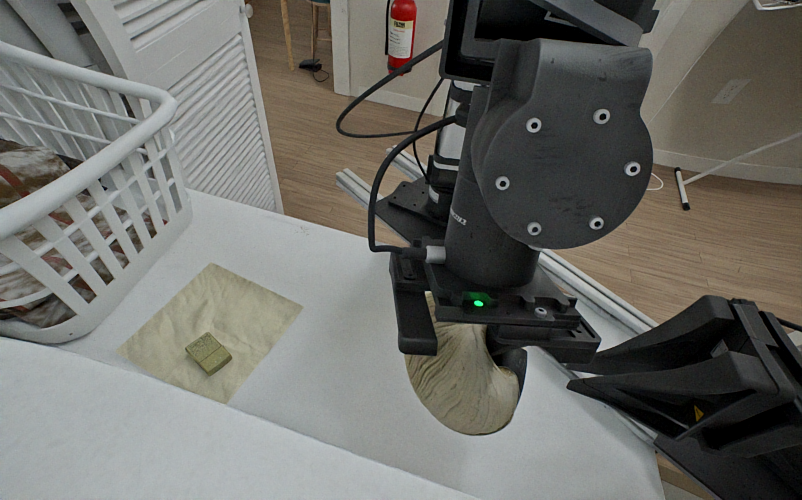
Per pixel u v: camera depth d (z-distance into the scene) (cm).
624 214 14.9
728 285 194.8
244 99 135.1
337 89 288.7
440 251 25.3
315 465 15.2
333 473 15.0
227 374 57.3
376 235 202.3
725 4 202.9
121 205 77.4
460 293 22.5
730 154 243.5
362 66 272.7
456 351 31.9
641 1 18.1
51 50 88.9
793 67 214.2
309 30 360.1
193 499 14.3
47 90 93.4
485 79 21.4
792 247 213.5
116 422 15.8
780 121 228.7
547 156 14.4
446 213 72.9
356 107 280.5
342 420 54.3
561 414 56.6
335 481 14.9
